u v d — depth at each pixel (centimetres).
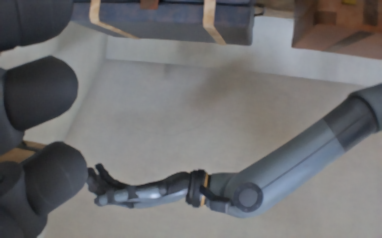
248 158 96.6
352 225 80.4
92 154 101.8
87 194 93.2
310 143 44.7
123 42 127.4
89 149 103.1
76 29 104.6
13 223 6.4
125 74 122.8
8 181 6.7
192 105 110.9
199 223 85.6
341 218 82.1
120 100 114.9
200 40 95.3
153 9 72.0
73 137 106.5
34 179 7.0
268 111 106.8
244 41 87.5
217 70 120.2
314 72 114.0
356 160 92.5
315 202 85.9
